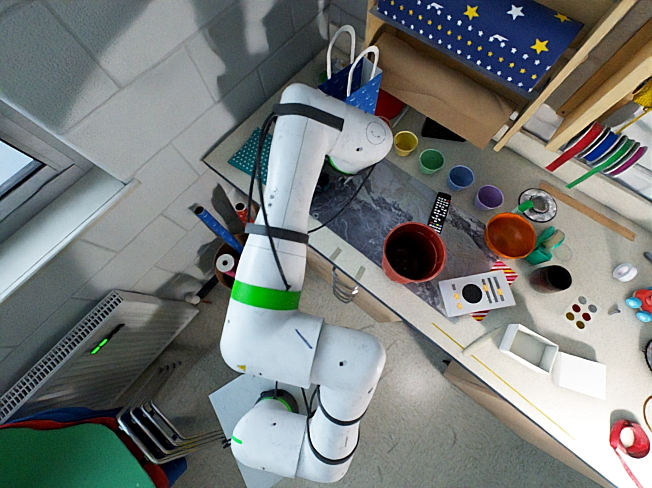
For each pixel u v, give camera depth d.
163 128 0.815
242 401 0.917
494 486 1.395
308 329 0.459
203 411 1.508
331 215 0.911
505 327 0.804
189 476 1.420
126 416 1.088
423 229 0.742
